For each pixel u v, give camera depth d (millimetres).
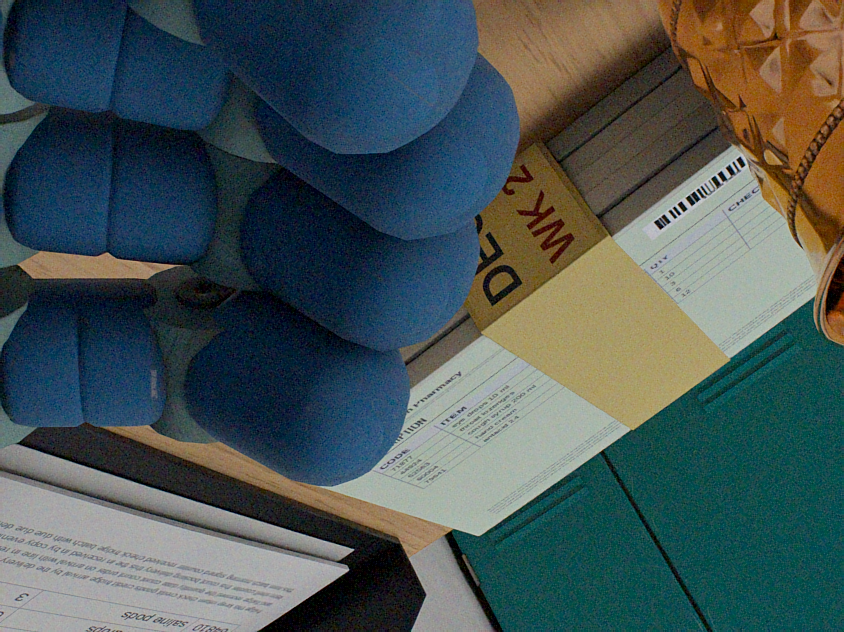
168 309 99
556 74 307
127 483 365
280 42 64
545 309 323
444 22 64
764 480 1727
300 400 93
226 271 97
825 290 206
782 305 392
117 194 91
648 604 1743
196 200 92
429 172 77
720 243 337
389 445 99
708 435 1791
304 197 91
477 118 77
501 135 79
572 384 367
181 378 99
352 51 63
